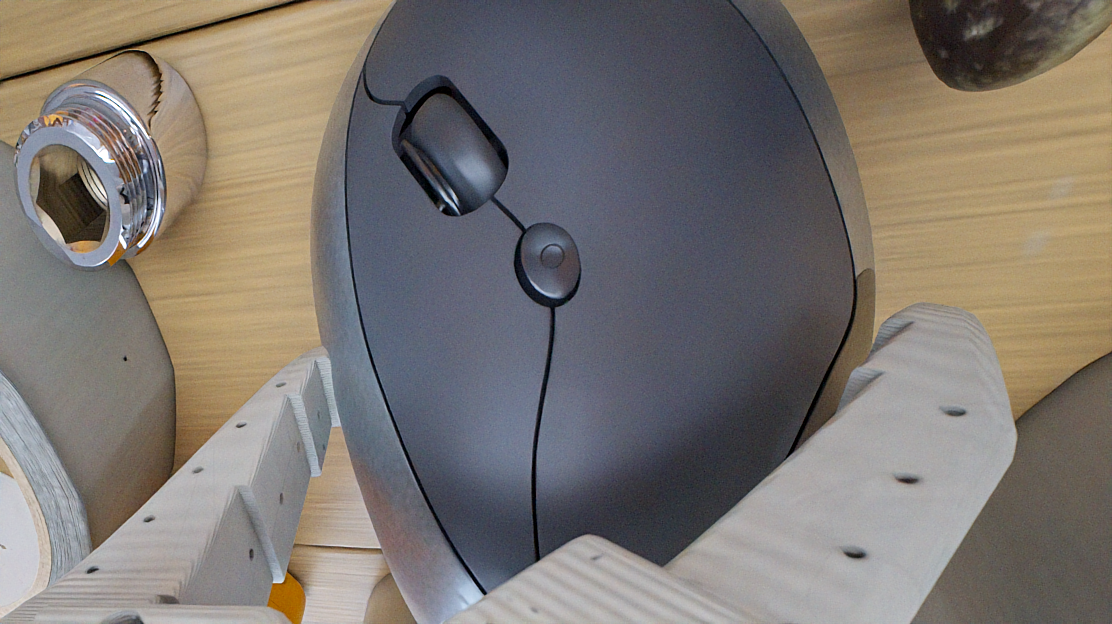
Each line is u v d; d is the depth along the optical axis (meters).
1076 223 0.093
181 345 0.151
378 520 0.093
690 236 0.070
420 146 0.076
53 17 0.114
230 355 0.149
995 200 0.093
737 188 0.072
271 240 0.129
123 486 0.143
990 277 0.099
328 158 0.092
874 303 0.096
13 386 0.111
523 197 0.070
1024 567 0.102
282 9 0.104
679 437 0.072
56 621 0.054
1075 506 0.097
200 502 0.081
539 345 0.070
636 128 0.070
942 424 0.056
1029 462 0.106
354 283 0.087
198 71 0.113
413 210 0.077
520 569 0.076
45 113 0.098
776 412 0.080
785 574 0.050
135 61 0.109
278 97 0.112
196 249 0.134
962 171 0.092
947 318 0.065
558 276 0.068
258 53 0.108
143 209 0.107
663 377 0.071
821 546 0.051
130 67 0.107
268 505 0.086
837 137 0.084
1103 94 0.084
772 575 0.050
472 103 0.073
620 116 0.070
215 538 0.076
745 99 0.074
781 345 0.078
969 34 0.070
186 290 0.141
